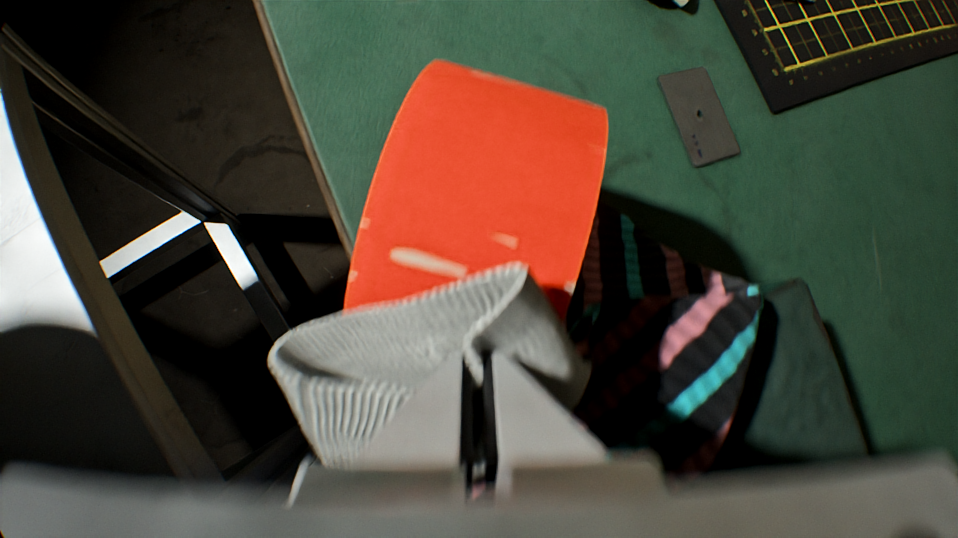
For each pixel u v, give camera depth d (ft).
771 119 0.795
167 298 2.961
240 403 2.969
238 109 3.186
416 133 0.339
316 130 0.654
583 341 0.420
